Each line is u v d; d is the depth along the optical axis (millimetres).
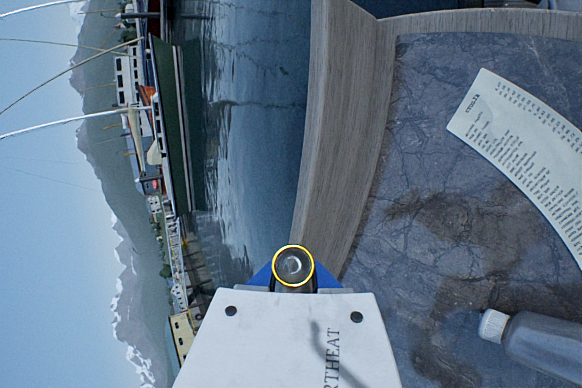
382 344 60
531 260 57
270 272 142
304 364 61
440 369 114
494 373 64
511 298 67
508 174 71
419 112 127
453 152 108
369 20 125
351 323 73
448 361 108
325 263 266
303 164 180
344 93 149
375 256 198
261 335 77
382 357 55
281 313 87
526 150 57
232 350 72
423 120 126
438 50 94
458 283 111
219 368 64
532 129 51
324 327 75
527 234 61
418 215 146
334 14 112
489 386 63
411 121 136
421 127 129
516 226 68
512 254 71
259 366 64
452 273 117
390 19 118
